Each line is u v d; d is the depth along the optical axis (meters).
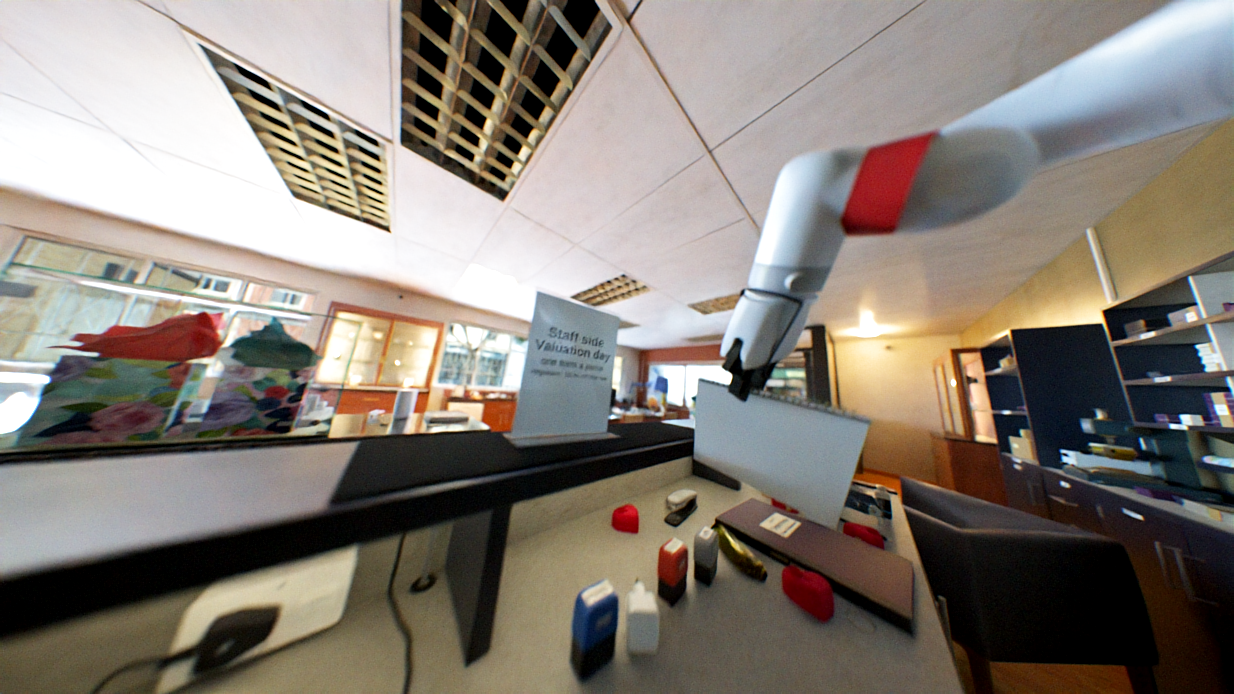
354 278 3.265
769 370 0.344
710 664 0.278
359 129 1.201
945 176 0.169
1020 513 1.129
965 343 3.400
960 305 2.620
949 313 2.851
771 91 0.928
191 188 1.740
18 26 0.914
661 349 6.735
